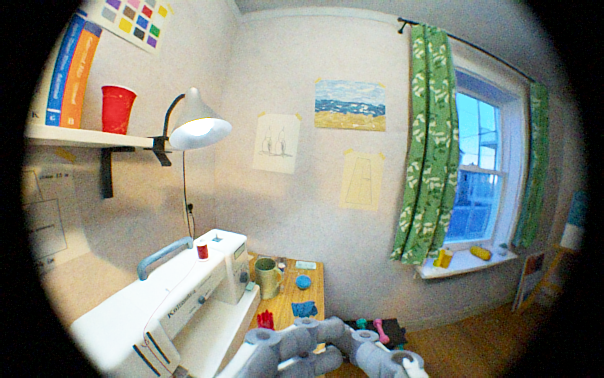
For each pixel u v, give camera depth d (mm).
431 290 700
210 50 525
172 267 213
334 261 732
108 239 224
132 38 200
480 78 544
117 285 220
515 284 618
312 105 670
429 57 478
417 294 711
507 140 648
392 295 725
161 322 117
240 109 701
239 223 758
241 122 707
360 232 706
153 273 181
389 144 655
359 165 677
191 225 578
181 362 141
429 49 466
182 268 219
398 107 632
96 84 161
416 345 611
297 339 55
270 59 663
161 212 420
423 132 542
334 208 706
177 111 449
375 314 748
